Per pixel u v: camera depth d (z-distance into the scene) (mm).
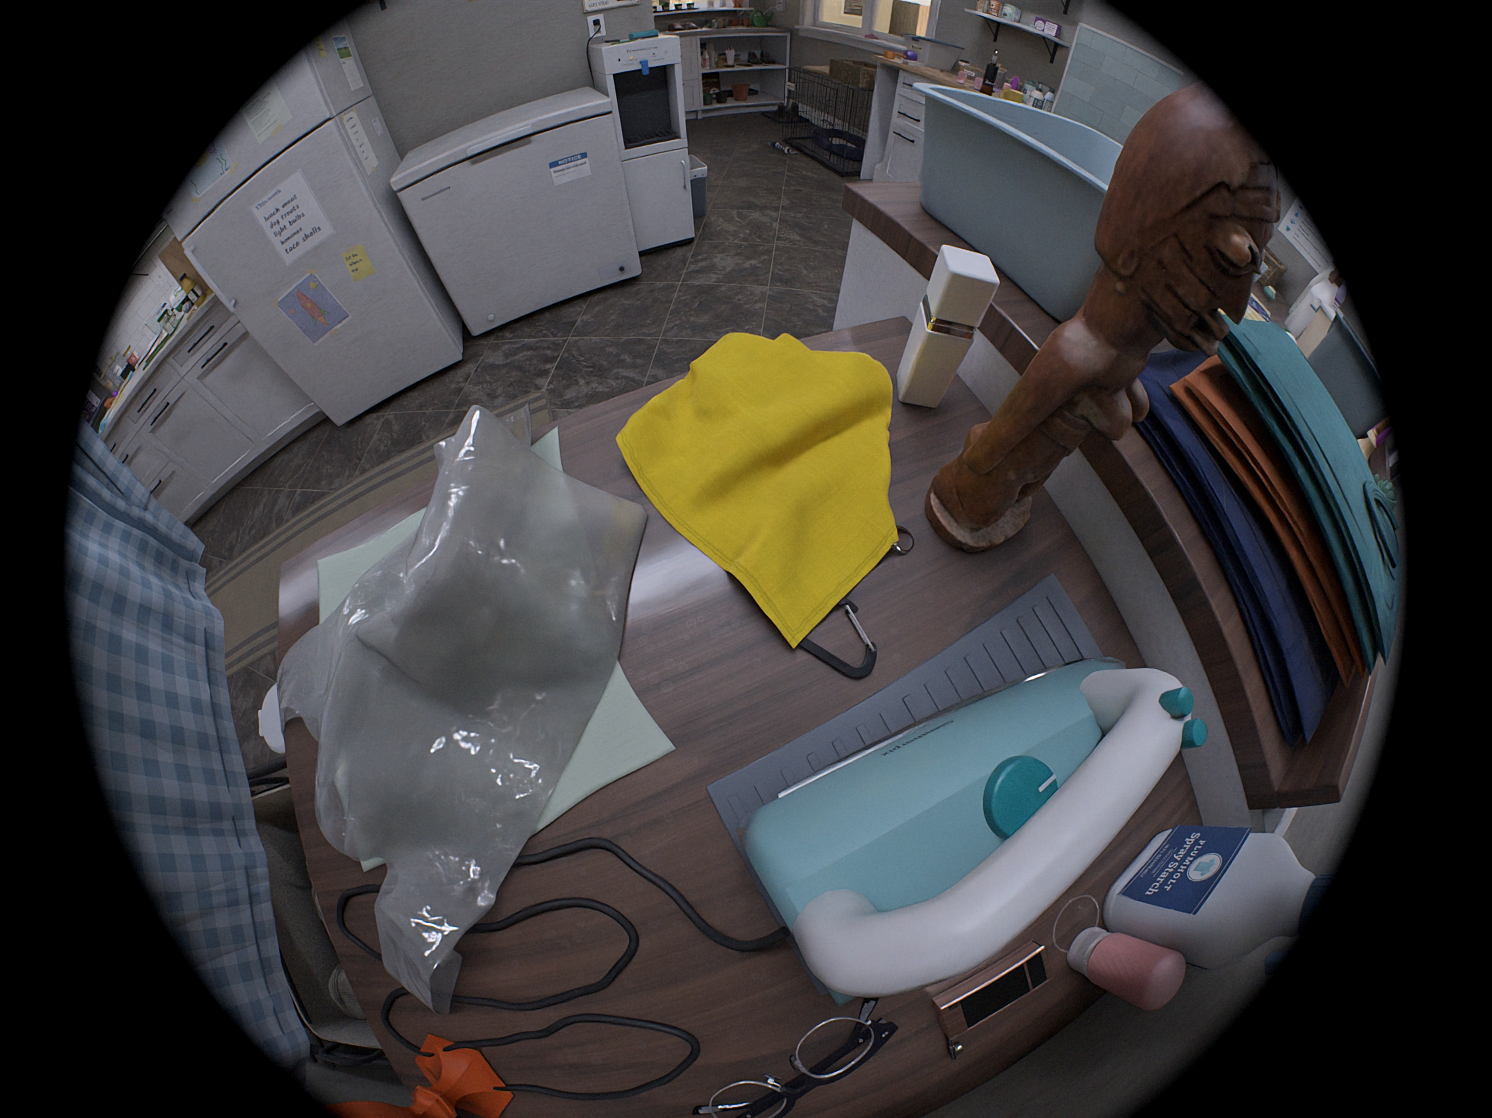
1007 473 239
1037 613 282
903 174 1977
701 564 305
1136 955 138
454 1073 150
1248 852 122
